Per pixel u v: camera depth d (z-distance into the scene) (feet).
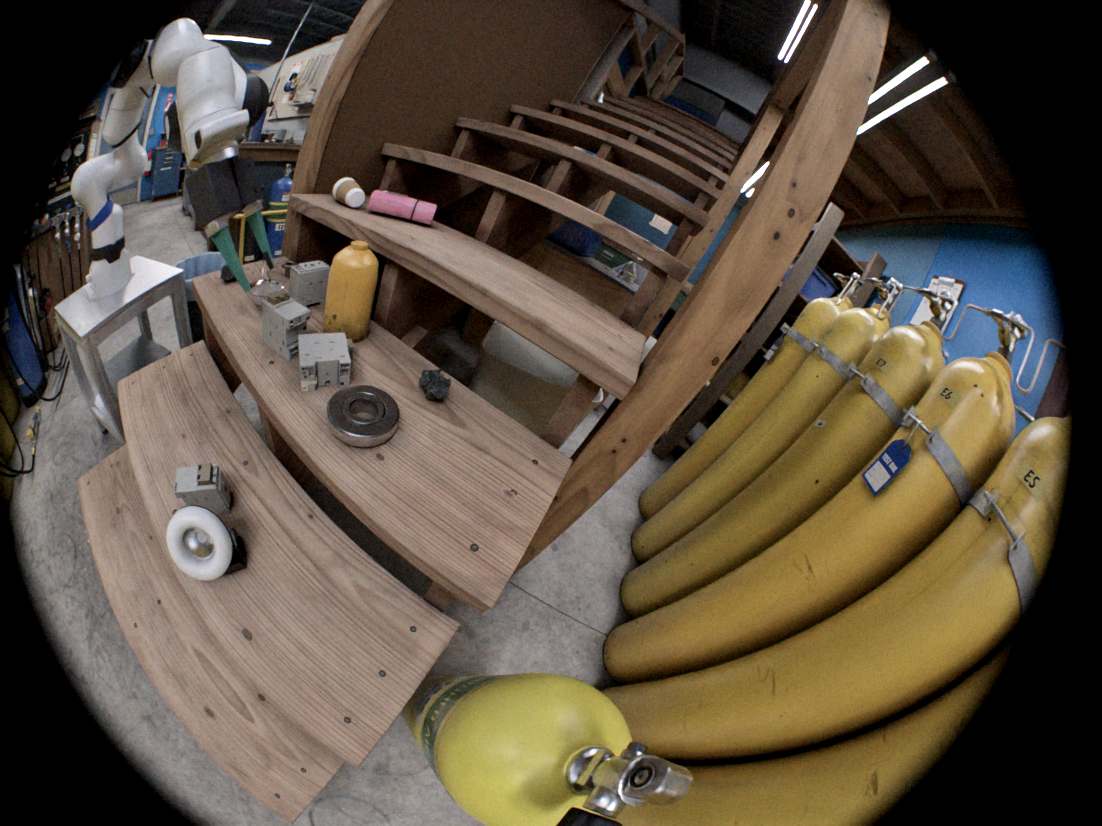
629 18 2.317
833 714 0.392
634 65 4.033
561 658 2.302
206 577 0.613
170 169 4.048
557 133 3.241
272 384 1.088
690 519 3.055
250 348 1.143
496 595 0.926
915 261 1.794
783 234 0.889
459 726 0.496
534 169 4.469
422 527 1.004
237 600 0.760
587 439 1.896
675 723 1.099
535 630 2.459
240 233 3.376
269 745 0.480
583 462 1.809
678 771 0.225
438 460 1.262
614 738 0.475
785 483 1.816
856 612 0.682
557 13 1.670
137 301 0.919
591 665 2.322
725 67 5.164
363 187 2.217
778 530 1.785
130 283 0.879
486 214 2.094
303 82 3.141
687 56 5.505
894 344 1.091
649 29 3.005
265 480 1.255
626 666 2.122
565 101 3.492
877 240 2.833
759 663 1.010
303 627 0.872
